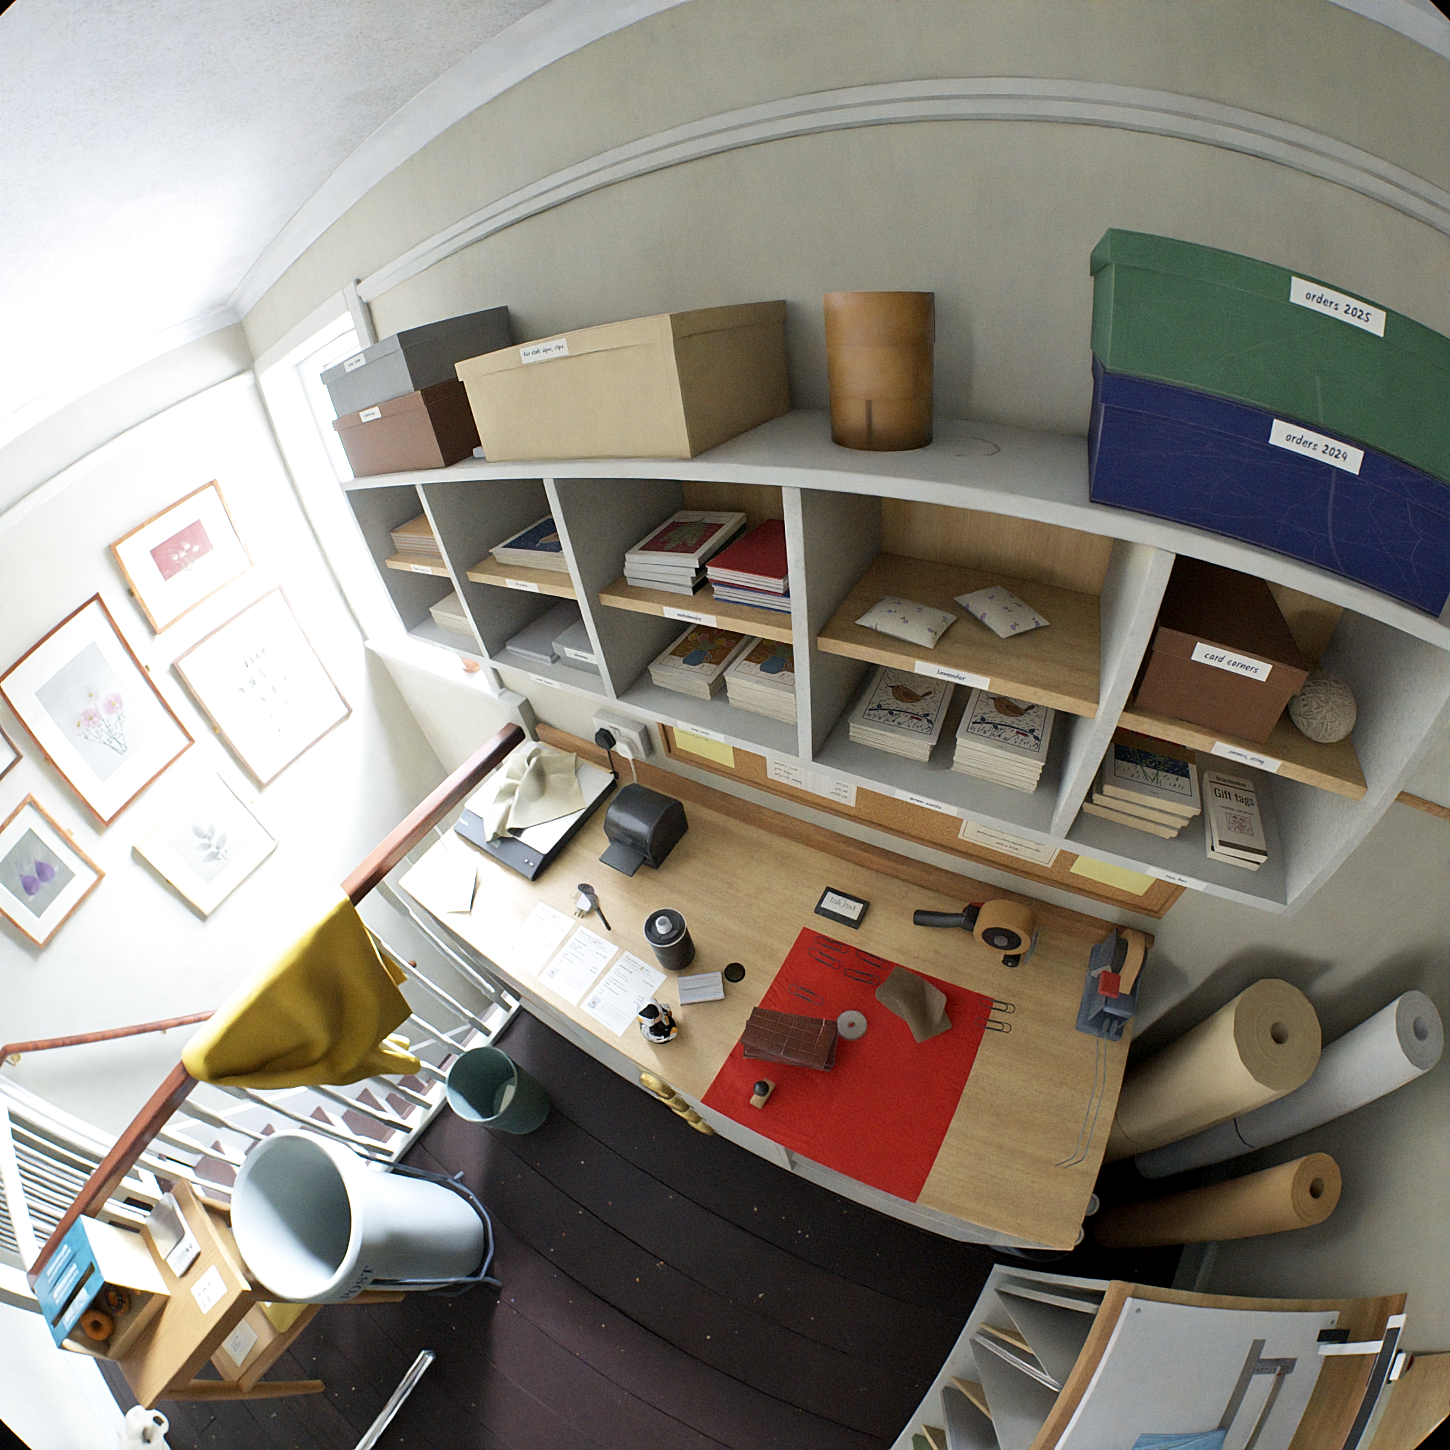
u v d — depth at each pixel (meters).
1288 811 0.458
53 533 0.839
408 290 0.798
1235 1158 0.890
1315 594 0.261
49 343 0.463
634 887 1.181
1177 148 0.238
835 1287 1.046
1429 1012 0.387
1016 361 0.480
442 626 1.076
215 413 1.191
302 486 1.520
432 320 0.825
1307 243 0.217
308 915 1.088
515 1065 1.425
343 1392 0.669
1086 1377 0.335
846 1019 0.900
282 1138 0.837
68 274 0.324
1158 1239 0.722
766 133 0.412
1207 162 0.230
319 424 1.479
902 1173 0.686
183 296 0.769
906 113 0.340
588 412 0.529
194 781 1.440
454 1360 0.857
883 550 0.710
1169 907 0.771
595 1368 0.885
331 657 1.848
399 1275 0.793
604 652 0.763
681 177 0.497
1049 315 0.429
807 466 0.448
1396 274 0.164
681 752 1.259
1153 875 0.492
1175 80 0.185
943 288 0.467
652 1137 1.457
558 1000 0.993
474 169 0.576
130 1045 1.181
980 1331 0.802
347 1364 0.760
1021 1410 0.463
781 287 0.551
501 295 0.728
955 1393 0.662
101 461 0.907
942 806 0.604
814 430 0.547
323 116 0.392
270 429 1.379
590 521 0.670
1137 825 0.521
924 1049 0.839
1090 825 0.541
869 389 0.432
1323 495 0.231
